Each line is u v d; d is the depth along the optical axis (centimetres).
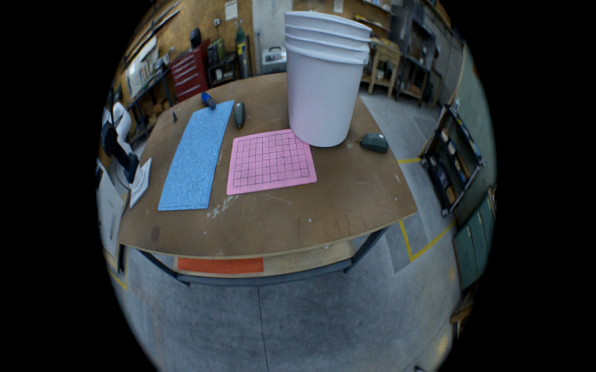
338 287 104.8
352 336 84.2
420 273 100.7
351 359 74.0
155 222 40.3
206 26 163.4
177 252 36.5
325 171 52.9
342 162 55.1
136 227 37.2
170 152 59.0
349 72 38.9
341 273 110.2
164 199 45.2
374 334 82.0
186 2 109.2
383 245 119.3
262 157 55.2
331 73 38.8
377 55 199.1
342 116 49.9
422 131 212.9
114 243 67.5
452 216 125.8
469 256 67.2
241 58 199.7
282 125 64.8
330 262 94.6
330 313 95.1
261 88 82.8
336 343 82.6
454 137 119.7
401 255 112.8
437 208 134.2
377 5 154.8
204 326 81.7
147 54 116.5
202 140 60.9
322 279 108.4
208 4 135.5
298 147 57.8
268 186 49.2
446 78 239.2
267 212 45.3
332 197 48.0
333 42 32.5
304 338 85.9
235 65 232.2
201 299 93.1
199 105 78.8
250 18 181.1
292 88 48.7
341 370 69.9
